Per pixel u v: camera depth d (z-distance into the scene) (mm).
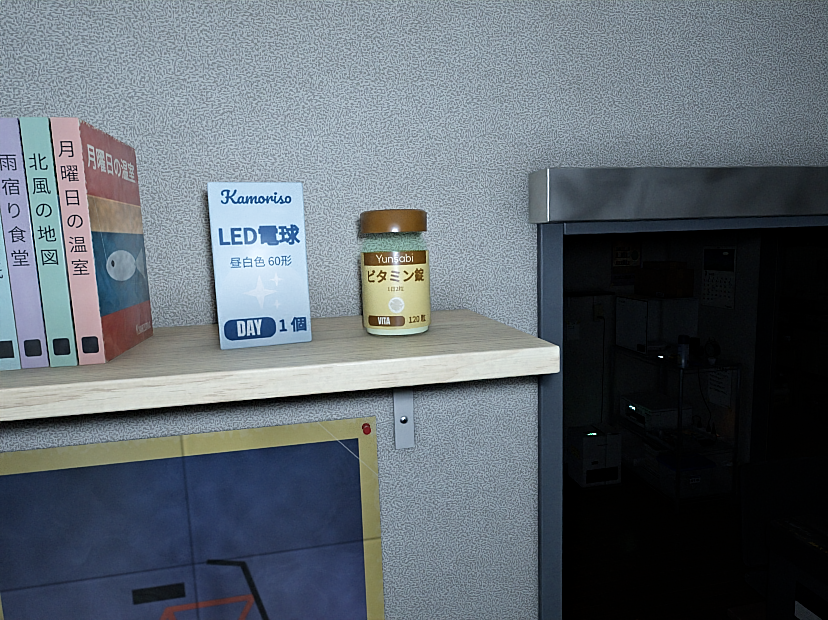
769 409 3411
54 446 469
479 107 506
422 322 386
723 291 3566
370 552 538
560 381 549
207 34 453
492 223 523
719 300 3606
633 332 3833
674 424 3795
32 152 305
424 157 502
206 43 453
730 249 3486
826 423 4933
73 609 487
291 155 478
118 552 489
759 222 573
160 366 314
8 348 317
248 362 317
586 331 4043
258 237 356
